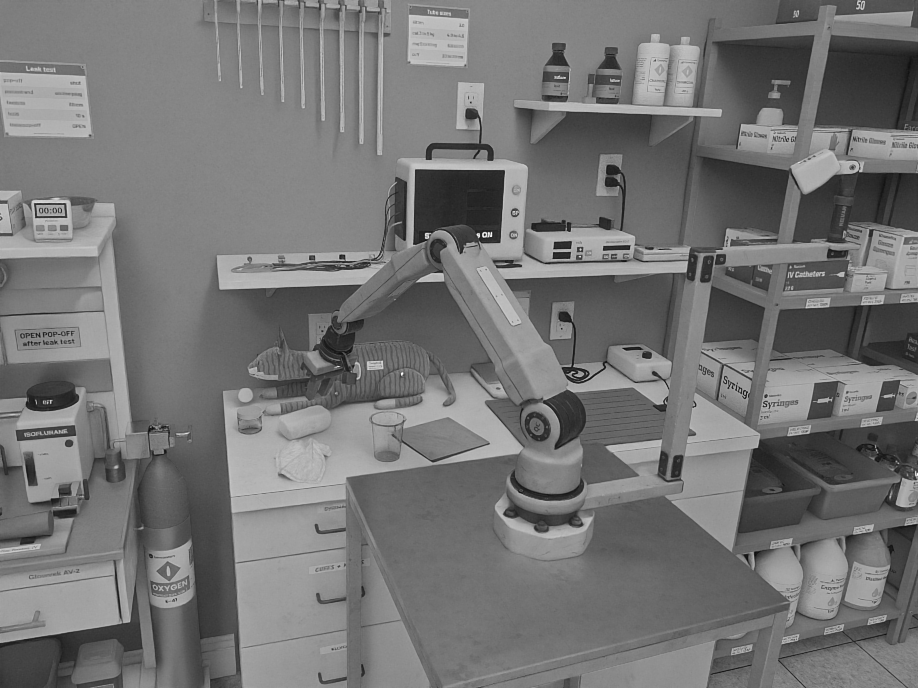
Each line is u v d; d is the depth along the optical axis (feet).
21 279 5.337
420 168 5.707
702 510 6.228
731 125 7.139
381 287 4.623
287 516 5.065
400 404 6.216
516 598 3.765
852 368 7.225
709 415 6.378
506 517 4.196
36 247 4.446
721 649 7.326
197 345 6.255
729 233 7.298
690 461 6.015
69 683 6.463
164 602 5.946
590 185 6.888
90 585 4.903
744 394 6.748
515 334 4.082
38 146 5.442
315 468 5.205
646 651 3.574
